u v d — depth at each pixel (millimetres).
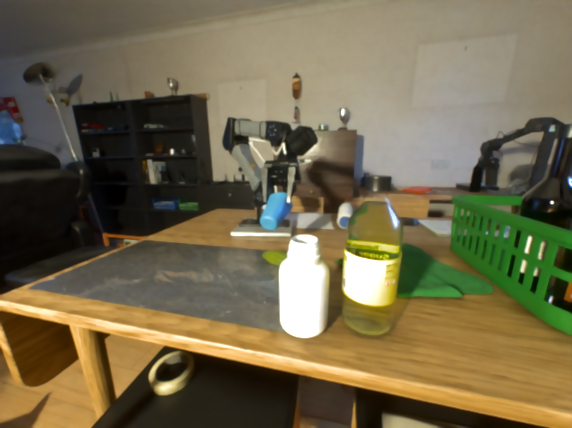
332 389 1003
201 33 2367
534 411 230
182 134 2676
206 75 2459
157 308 390
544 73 1810
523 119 1909
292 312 312
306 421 881
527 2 1737
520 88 1866
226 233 796
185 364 612
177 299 414
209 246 672
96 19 2244
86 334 485
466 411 492
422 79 2010
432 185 2190
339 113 2089
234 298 415
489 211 455
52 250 2035
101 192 3006
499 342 311
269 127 693
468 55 1895
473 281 461
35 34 2492
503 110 1926
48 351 519
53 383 1045
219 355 317
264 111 2403
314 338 321
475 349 300
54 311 388
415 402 511
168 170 2839
